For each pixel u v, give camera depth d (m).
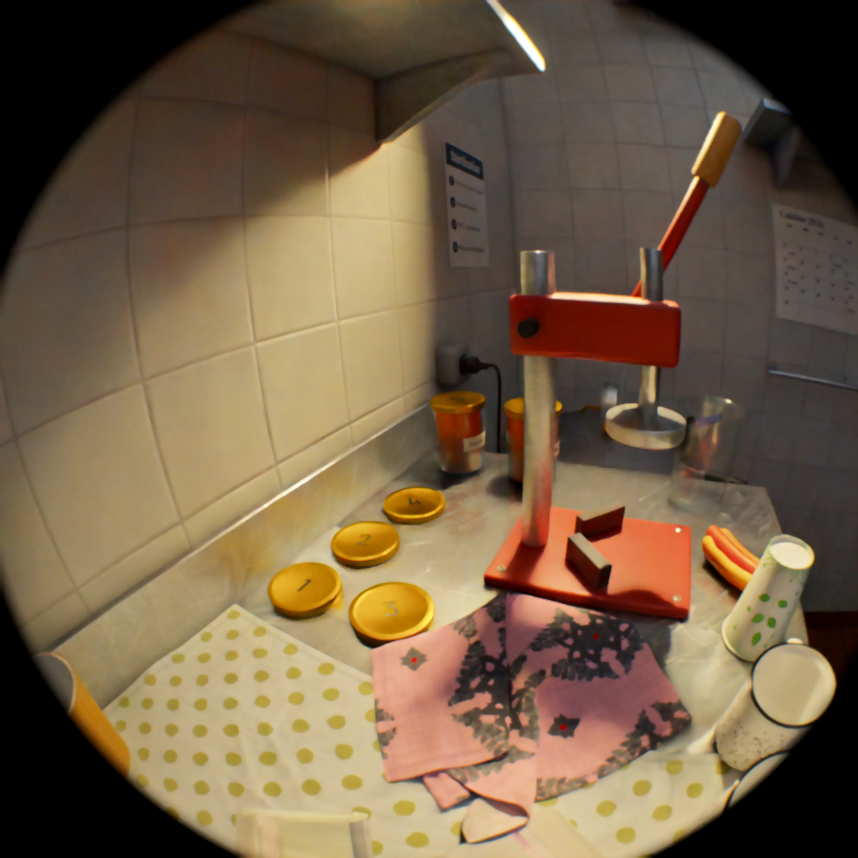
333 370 0.580
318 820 0.184
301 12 0.269
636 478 0.663
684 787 0.186
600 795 0.204
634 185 0.958
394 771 0.244
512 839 0.170
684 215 0.341
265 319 0.457
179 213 0.320
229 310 0.408
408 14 0.316
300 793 0.217
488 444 1.155
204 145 0.316
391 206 0.638
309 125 0.439
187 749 0.232
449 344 0.867
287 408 0.510
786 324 0.880
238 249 0.401
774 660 0.219
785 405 0.954
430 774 0.239
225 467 0.431
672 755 0.220
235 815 0.181
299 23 0.294
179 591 0.358
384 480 0.697
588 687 0.307
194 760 0.223
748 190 0.795
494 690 0.300
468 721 0.282
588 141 0.961
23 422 0.208
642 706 0.276
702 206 0.888
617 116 0.887
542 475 0.465
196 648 0.355
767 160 0.718
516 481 0.689
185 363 0.368
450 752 0.254
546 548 0.495
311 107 0.430
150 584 0.325
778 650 0.218
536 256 0.384
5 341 0.180
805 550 0.276
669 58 0.710
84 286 0.247
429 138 0.702
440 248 0.802
